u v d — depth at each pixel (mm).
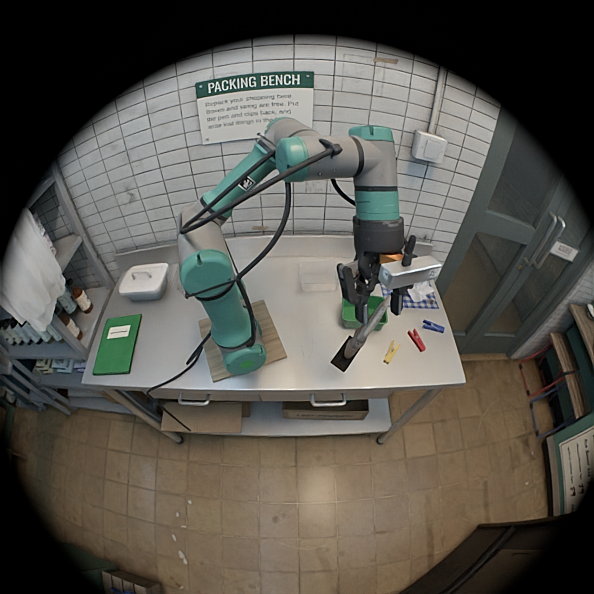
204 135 570
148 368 744
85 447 1379
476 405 1598
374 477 1399
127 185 660
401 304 461
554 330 1423
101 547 1054
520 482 1307
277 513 1298
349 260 967
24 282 452
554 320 1320
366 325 451
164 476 1357
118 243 860
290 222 877
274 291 887
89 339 883
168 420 1095
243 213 834
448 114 489
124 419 1506
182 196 746
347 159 285
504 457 1409
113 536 1114
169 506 1271
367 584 1083
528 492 1261
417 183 724
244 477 1390
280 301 867
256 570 1126
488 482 1338
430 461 1433
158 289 812
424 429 1531
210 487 1350
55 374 1159
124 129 481
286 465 1431
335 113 542
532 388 1650
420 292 868
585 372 1202
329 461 1446
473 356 1781
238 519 1271
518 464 1373
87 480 1269
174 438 1372
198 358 764
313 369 756
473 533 1152
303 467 1428
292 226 892
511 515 1200
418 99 468
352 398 863
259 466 1424
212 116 520
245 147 628
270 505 1319
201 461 1419
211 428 1085
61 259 672
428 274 347
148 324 821
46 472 1226
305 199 799
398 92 461
